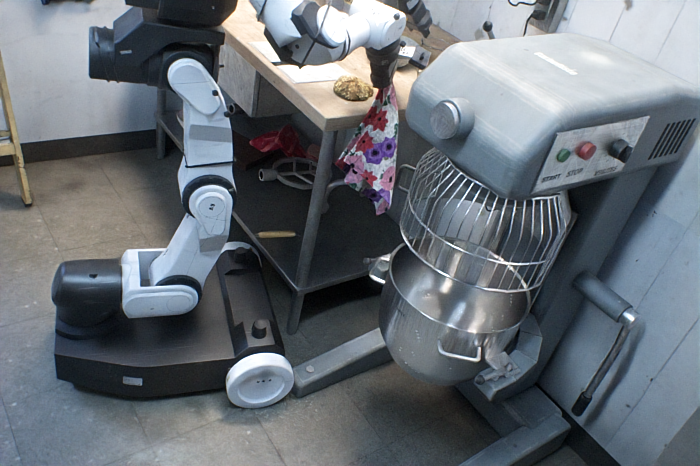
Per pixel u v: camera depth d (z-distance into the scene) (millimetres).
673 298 1663
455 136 1202
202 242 1729
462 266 1825
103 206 2557
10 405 1768
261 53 1864
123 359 1759
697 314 1619
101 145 2826
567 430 1951
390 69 1577
